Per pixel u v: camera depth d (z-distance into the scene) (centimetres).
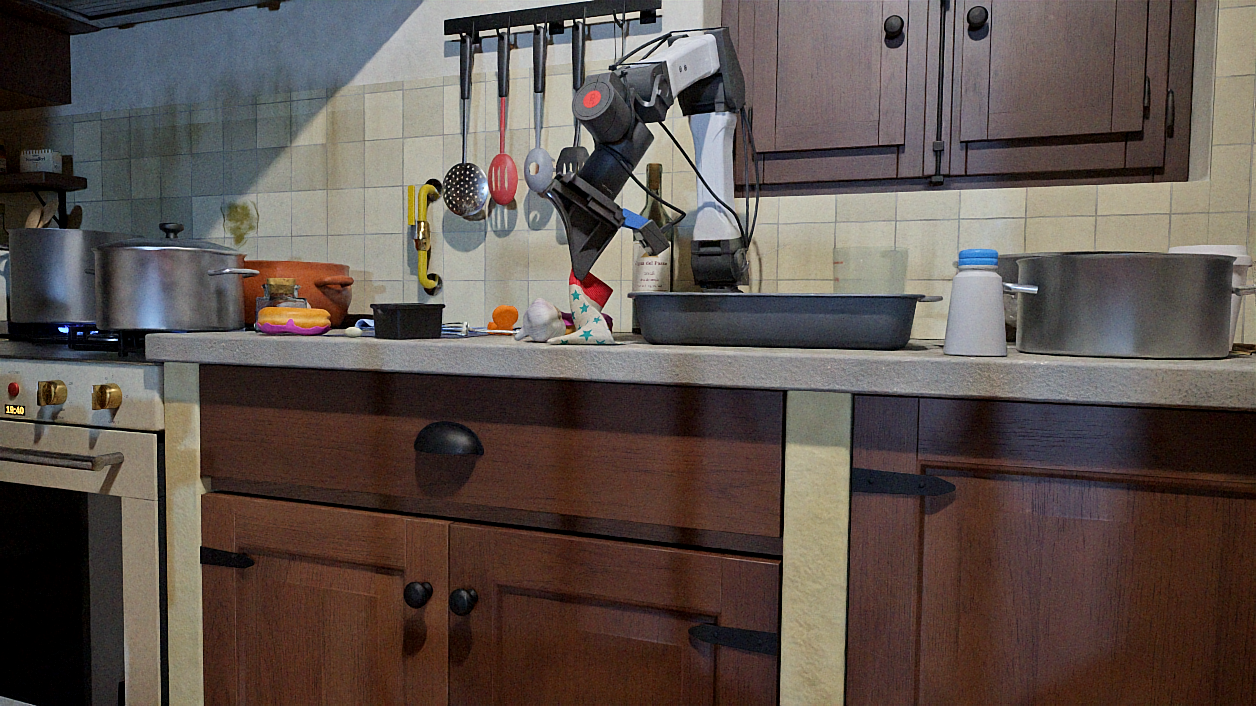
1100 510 82.3
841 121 156.4
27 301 179.9
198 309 137.9
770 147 160.5
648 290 149.1
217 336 118.5
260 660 122.2
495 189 163.5
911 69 152.5
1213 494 79.3
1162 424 79.8
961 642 87.3
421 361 106.1
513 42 169.7
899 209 143.5
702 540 99.2
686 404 96.8
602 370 97.2
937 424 87.1
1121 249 131.8
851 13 154.9
